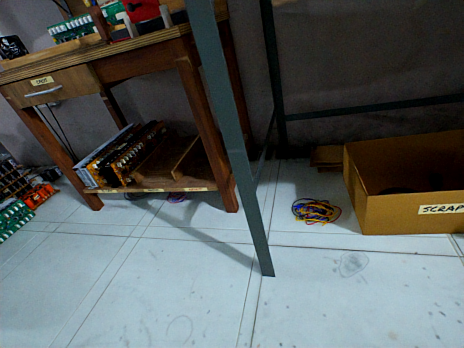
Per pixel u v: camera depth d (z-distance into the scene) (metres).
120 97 1.263
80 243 0.970
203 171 0.941
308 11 0.848
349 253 0.663
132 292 0.724
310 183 0.940
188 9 0.315
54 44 1.171
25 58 0.763
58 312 0.728
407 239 0.657
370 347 0.486
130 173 1.016
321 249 0.693
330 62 0.926
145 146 1.110
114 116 1.270
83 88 0.716
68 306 0.737
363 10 0.809
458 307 0.506
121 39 0.630
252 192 0.485
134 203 1.114
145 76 1.154
